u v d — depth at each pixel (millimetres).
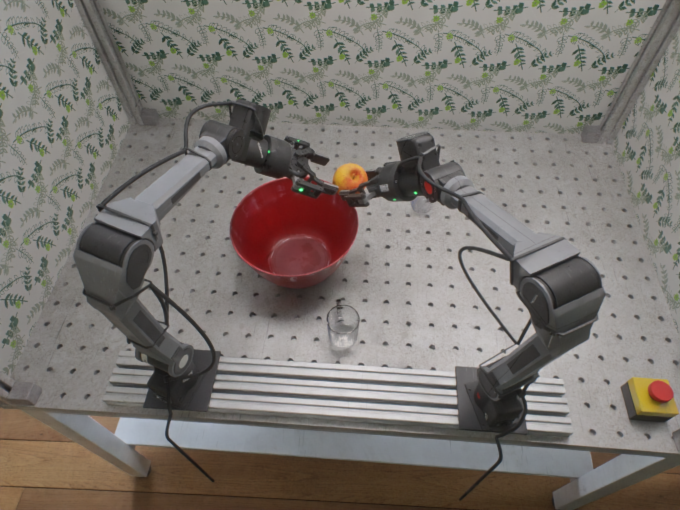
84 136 1275
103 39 1283
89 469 1664
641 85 1280
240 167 1405
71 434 1228
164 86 1435
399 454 1453
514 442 983
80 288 1179
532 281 631
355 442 1473
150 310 1143
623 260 1208
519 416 958
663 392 940
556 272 630
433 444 1468
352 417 970
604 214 1291
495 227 705
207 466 1664
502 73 1322
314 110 1465
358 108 1447
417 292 1162
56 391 1036
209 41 1308
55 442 1716
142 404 997
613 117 1364
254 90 1423
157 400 984
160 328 821
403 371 1019
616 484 1236
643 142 1273
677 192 1123
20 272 1068
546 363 728
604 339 1089
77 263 682
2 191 1005
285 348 1084
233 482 1634
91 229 679
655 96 1232
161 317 1132
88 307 1149
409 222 1284
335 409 981
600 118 1417
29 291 1099
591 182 1356
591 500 1412
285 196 1204
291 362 1033
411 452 1455
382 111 1450
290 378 1036
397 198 931
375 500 1598
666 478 1630
